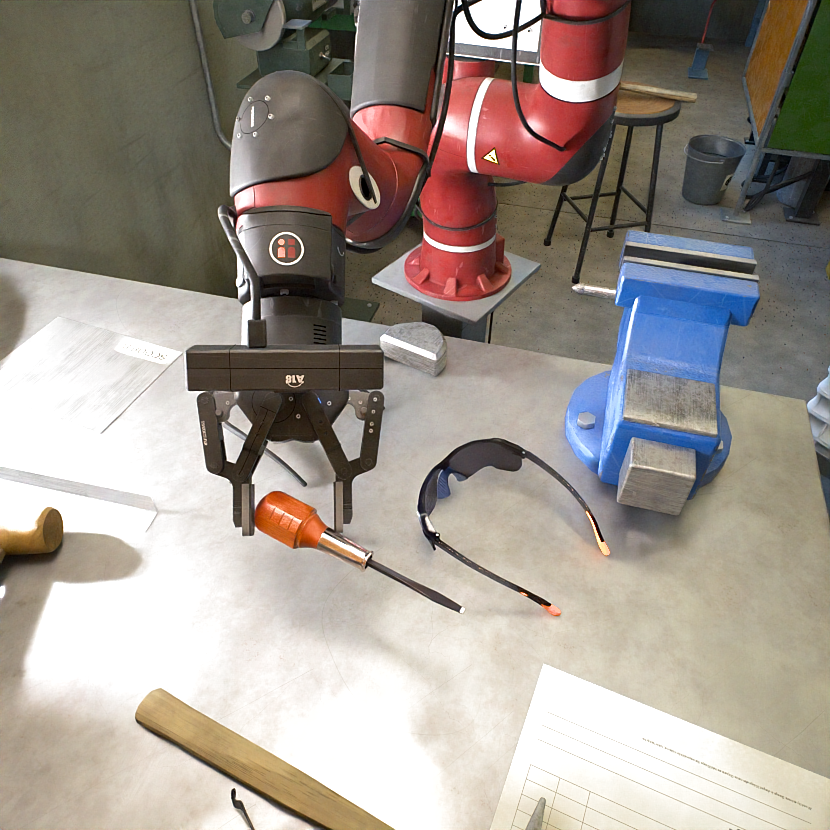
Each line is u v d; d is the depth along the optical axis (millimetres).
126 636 553
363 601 576
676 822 453
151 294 908
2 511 592
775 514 640
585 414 697
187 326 857
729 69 4287
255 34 1511
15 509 596
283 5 1465
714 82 4109
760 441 709
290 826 453
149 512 643
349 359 420
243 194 482
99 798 465
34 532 582
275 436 482
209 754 469
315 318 473
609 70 817
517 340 2272
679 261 657
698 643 547
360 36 625
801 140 2607
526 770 478
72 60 1368
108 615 567
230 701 514
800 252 2677
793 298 2447
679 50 4570
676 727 499
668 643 547
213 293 2103
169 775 476
